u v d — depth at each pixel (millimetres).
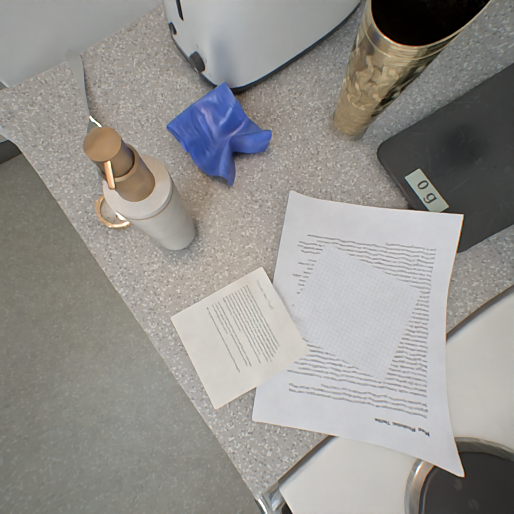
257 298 373
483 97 407
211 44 353
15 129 419
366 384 357
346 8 417
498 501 333
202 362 362
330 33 434
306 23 383
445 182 386
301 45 412
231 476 1154
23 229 1332
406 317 371
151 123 421
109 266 384
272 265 384
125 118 423
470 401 354
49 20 422
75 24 437
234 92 430
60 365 1227
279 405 353
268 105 426
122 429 1184
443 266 374
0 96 426
